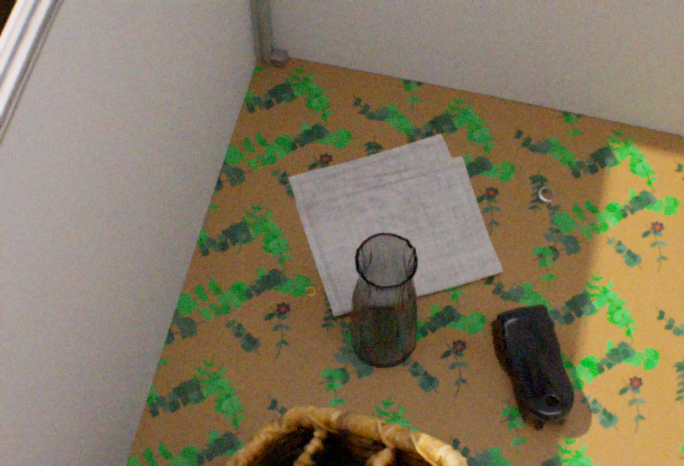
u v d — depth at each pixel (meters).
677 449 1.467
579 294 1.564
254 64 1.716
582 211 1.619
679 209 1.621
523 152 1.661
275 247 1.594
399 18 1.602
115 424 1.378
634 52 1.548
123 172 1.227
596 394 1.501
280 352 1.527
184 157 1.449
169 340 1.534
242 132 1.674
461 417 1.488
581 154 1.660
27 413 1.081
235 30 1.565
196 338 1.535
